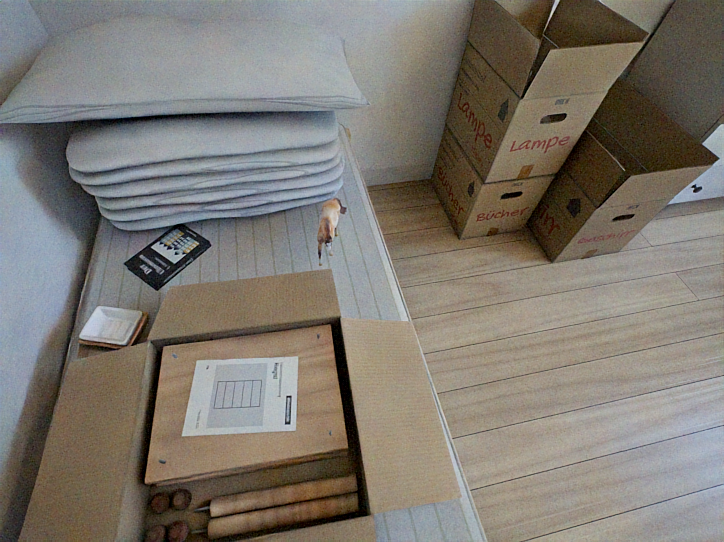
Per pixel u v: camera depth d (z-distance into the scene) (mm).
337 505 660
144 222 956
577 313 1417
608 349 1334
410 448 682
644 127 1411
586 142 1271
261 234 1068
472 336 1346
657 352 1333
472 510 699
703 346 1353
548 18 1296
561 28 1258
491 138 1249
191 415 687
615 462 1117
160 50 778
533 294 1462
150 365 747
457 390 1229
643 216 1392
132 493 627
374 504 602
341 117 1480
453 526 675
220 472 682
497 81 1165
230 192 927
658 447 1146
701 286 1511
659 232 1681
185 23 909
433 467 678
